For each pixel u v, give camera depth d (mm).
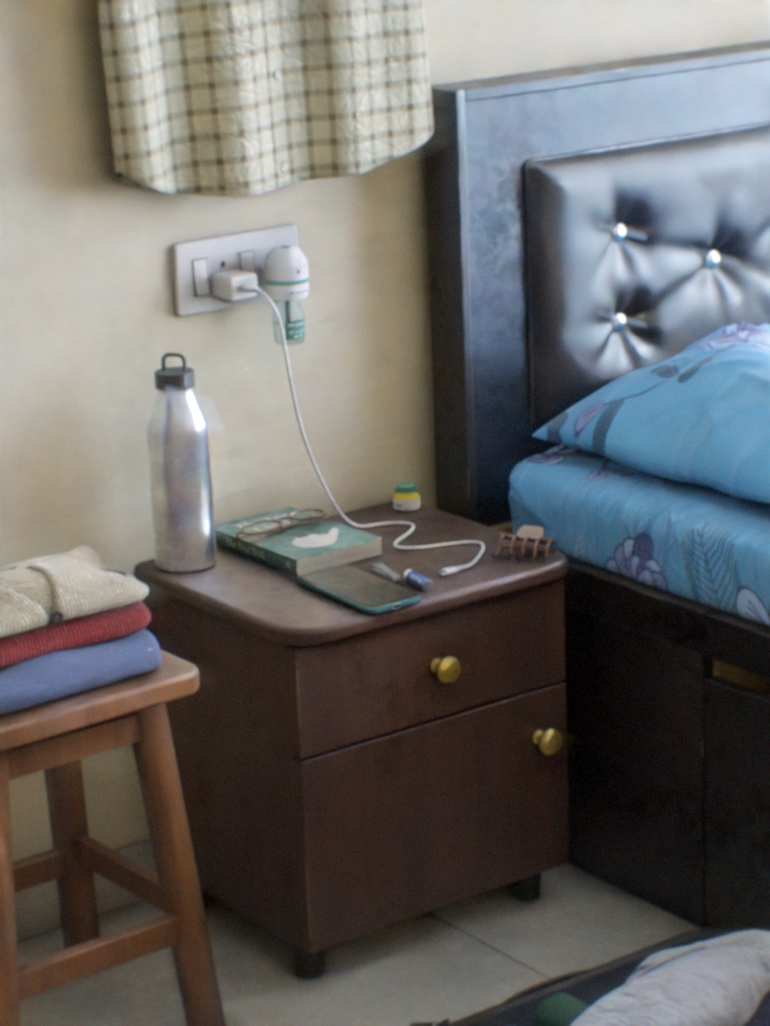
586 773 3289
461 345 3326
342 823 3009
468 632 3063
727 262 3555
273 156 3124
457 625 3051
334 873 3018
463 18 3320
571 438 3289
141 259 3111
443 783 3089
